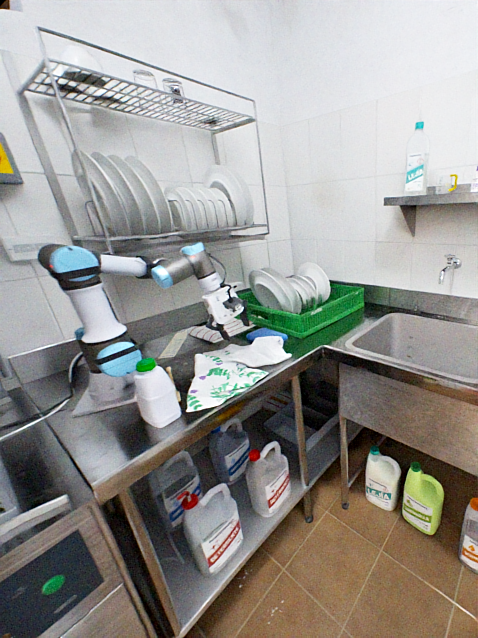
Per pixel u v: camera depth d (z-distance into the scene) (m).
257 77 1.453
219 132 1.288
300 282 1.459
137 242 1.163
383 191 1.391
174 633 0.860
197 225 1.089
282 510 1.202
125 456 0.650
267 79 1.499
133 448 0.671
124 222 0.898
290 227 1.812
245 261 1.597
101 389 0.820
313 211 1.671
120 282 1.142
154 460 0.661
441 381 0.865
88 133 0.993
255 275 1.270
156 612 0.923
